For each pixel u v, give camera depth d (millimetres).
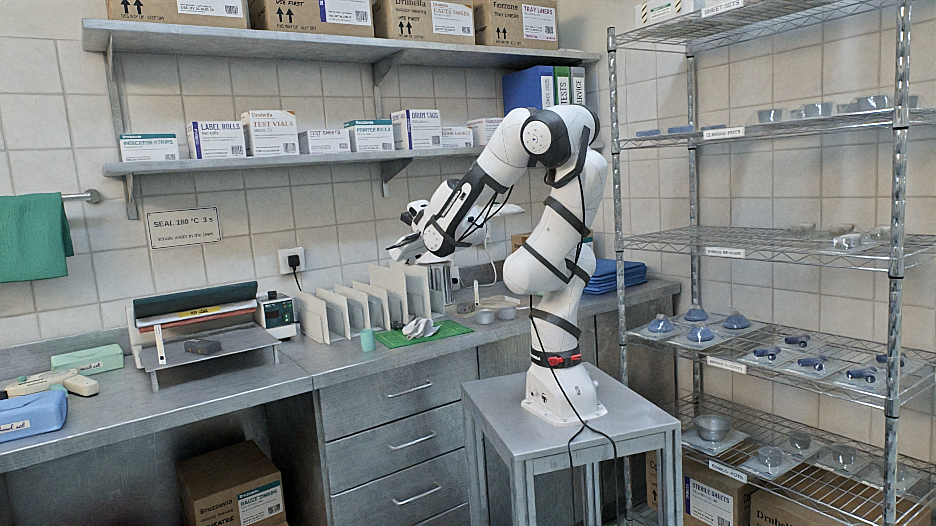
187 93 1858
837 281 1811
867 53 1660
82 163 1720
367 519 1637
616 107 1892
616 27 2387
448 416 1760
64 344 1712
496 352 1841
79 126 1709
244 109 1955
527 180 2638
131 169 1554
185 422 1332
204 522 1618
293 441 1782
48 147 1673
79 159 1715
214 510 1631
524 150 1324
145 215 1816
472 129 2310
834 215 1792
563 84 2360
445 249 1450
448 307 2132
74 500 1761
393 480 1673
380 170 2241
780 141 1898
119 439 1262
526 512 1224
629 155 2421
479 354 1805
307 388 1484
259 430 2049
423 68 2308
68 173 1703
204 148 1710
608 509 2283
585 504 1766
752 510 1740
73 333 1740
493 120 2263
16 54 1618
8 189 1631
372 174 2224
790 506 1664
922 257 1618
